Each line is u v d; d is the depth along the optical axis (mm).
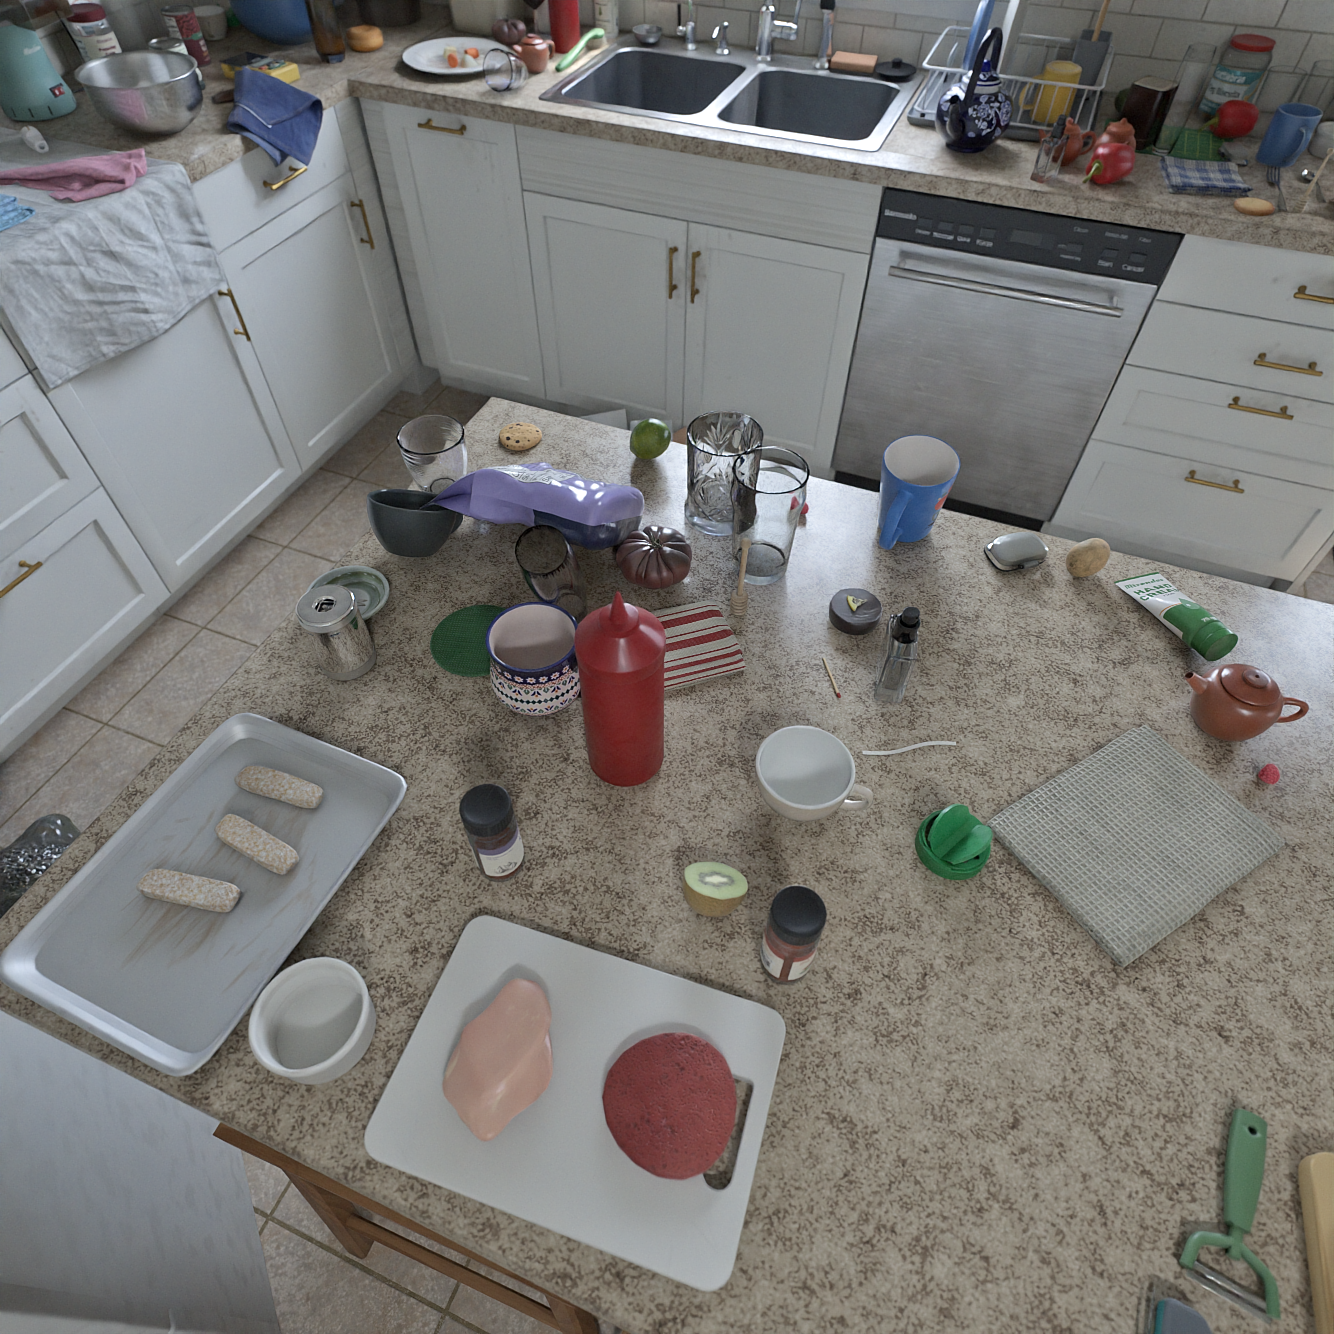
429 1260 1206
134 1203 1053
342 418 2537
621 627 724
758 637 998
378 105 2223
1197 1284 614
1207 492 2118
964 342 2066
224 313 2045
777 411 2411
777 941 706
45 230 1624
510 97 2101
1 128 1939
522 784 870
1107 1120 680
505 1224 633
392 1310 1338
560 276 2365
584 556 1083
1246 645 994
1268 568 2193
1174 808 846
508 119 2091
